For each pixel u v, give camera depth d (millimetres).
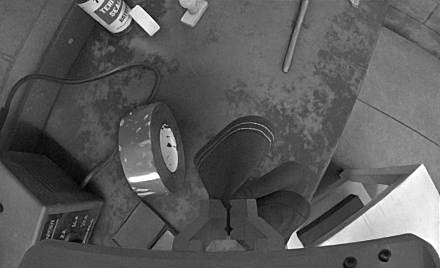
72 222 472
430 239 475
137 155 408
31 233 384
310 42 531
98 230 565
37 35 507
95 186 578
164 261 117
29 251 115
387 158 1261
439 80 1240
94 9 488
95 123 594
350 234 514
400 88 1283
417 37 1218
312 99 518
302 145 512
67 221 455
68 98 617
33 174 464
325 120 510
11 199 400
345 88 509
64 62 596
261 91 537
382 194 538
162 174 426
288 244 1109
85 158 590
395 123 1271
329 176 1307
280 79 533
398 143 1257
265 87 537
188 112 558
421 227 484
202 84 560
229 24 565
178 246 135
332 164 1311
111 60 606
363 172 894
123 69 592
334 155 1314
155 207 548
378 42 1328
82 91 611
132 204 558
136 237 545
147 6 607
